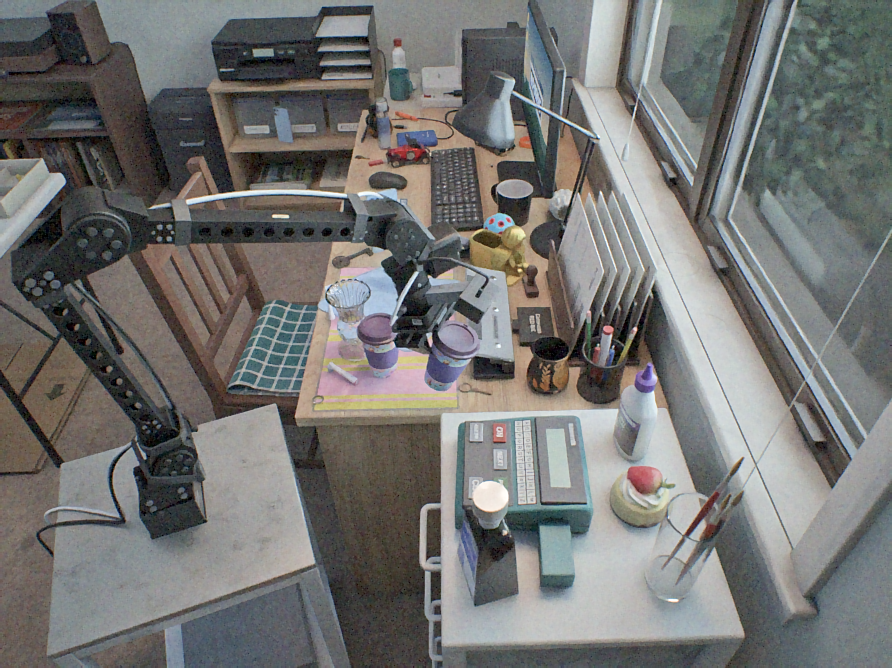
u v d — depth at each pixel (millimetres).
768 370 1013
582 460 892
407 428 1238
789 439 910
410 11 2931
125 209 731
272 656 1341
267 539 1035
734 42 1103
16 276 704
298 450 2058
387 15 2941
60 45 2718
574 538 868
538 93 1596
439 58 3075
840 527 662
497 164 1891
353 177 1871
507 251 1447
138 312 2592
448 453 979
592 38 1808
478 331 1257
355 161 1946
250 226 821
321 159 3391
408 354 1307
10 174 1935
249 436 1195
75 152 3000
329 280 1500
